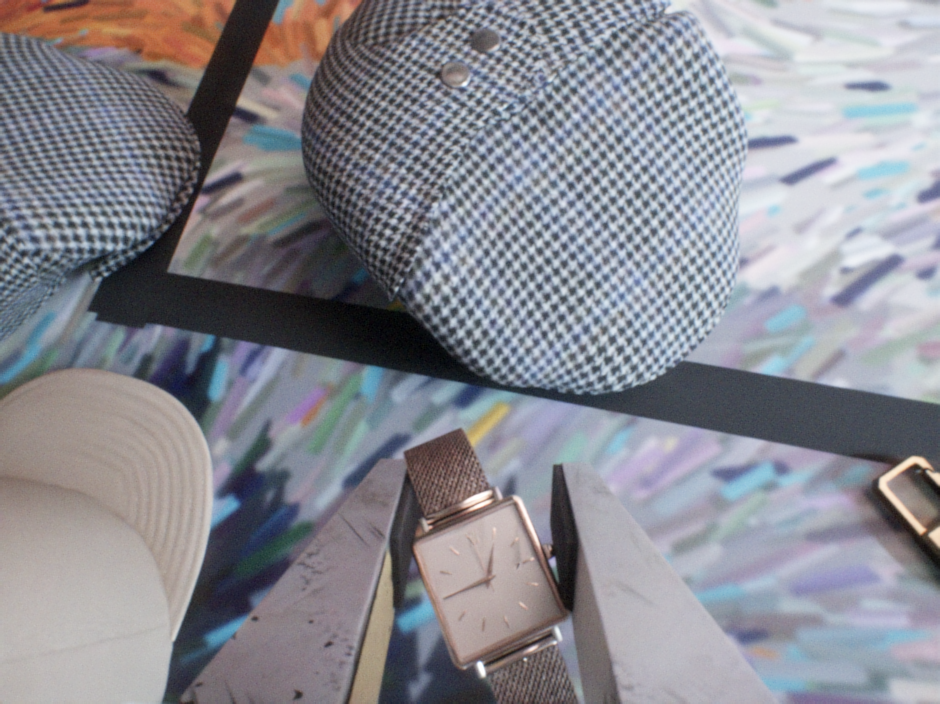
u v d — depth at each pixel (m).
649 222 0.315
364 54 0.317
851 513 0.308
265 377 0.376
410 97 0.299
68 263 0.367
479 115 0.297
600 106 0.311
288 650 0.094
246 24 0.480
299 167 0.427
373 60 0.312
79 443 0.371
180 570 0.338
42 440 0.375
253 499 0.351
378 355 0.371
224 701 0.085
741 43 0.412
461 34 0.305
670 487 0.323
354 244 0.313
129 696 0.297
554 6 0.312
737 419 0.330
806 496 0.313
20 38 0.431
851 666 0.286
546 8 0.312
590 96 0.311
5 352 0.408
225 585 0.337
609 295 0.314
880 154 0.371
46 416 0.379
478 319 0.305
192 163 0.422
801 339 0.340
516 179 0.304
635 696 0.086
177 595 0.334
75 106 0.400
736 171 0.334
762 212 0.369
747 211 0.370
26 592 0.265
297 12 0.477
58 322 0.410
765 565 0.305
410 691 0.307
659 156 0.316
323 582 0.110
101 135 0.393
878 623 0.291
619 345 0.319
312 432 0.360
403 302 0.309
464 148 0.294
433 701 0.305
